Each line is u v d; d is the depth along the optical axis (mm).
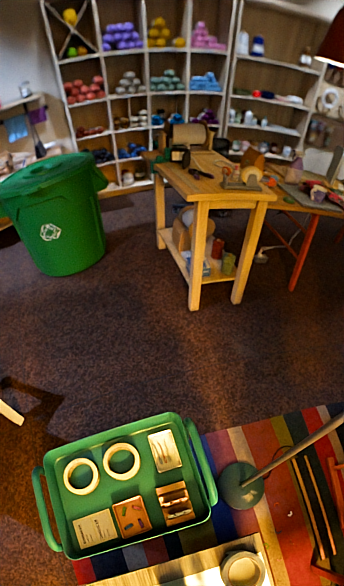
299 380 1535
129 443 788
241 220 1705
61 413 1512
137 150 1233
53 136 920
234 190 729
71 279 1620
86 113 775
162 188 1088
